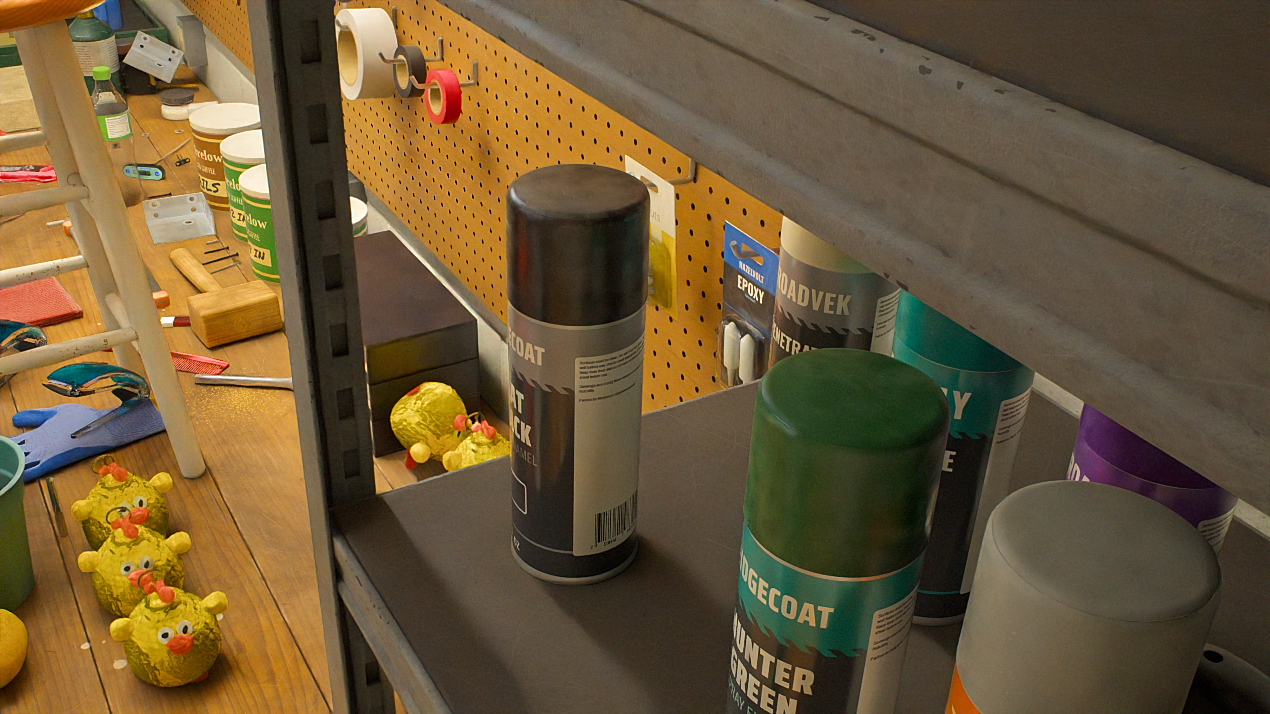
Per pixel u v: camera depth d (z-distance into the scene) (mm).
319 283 609
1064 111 180
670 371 1221
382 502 677
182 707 1228
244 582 1388
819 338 635
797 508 404
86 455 1565
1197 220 162
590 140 1251
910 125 204
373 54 1587
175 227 2160
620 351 566
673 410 766
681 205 1130
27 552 1341
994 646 351
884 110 208
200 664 1231
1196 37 210
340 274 621
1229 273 159
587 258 534
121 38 2915
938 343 536
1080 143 175
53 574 1388
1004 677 350
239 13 2344
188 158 2402
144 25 3026
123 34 2914
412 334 1543
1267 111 178
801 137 234
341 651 693
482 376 1737
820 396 409
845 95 216
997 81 190
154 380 1476
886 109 208
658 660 582
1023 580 336
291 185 586
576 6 297
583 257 533
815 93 228
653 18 269
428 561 637
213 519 1481
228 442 1618
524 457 598
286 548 1441
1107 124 175
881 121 212
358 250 1739
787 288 638
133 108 2664
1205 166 163
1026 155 184
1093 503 364
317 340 623
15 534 1304
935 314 532
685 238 1137
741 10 236
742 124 250
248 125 2150
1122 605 326
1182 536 352
